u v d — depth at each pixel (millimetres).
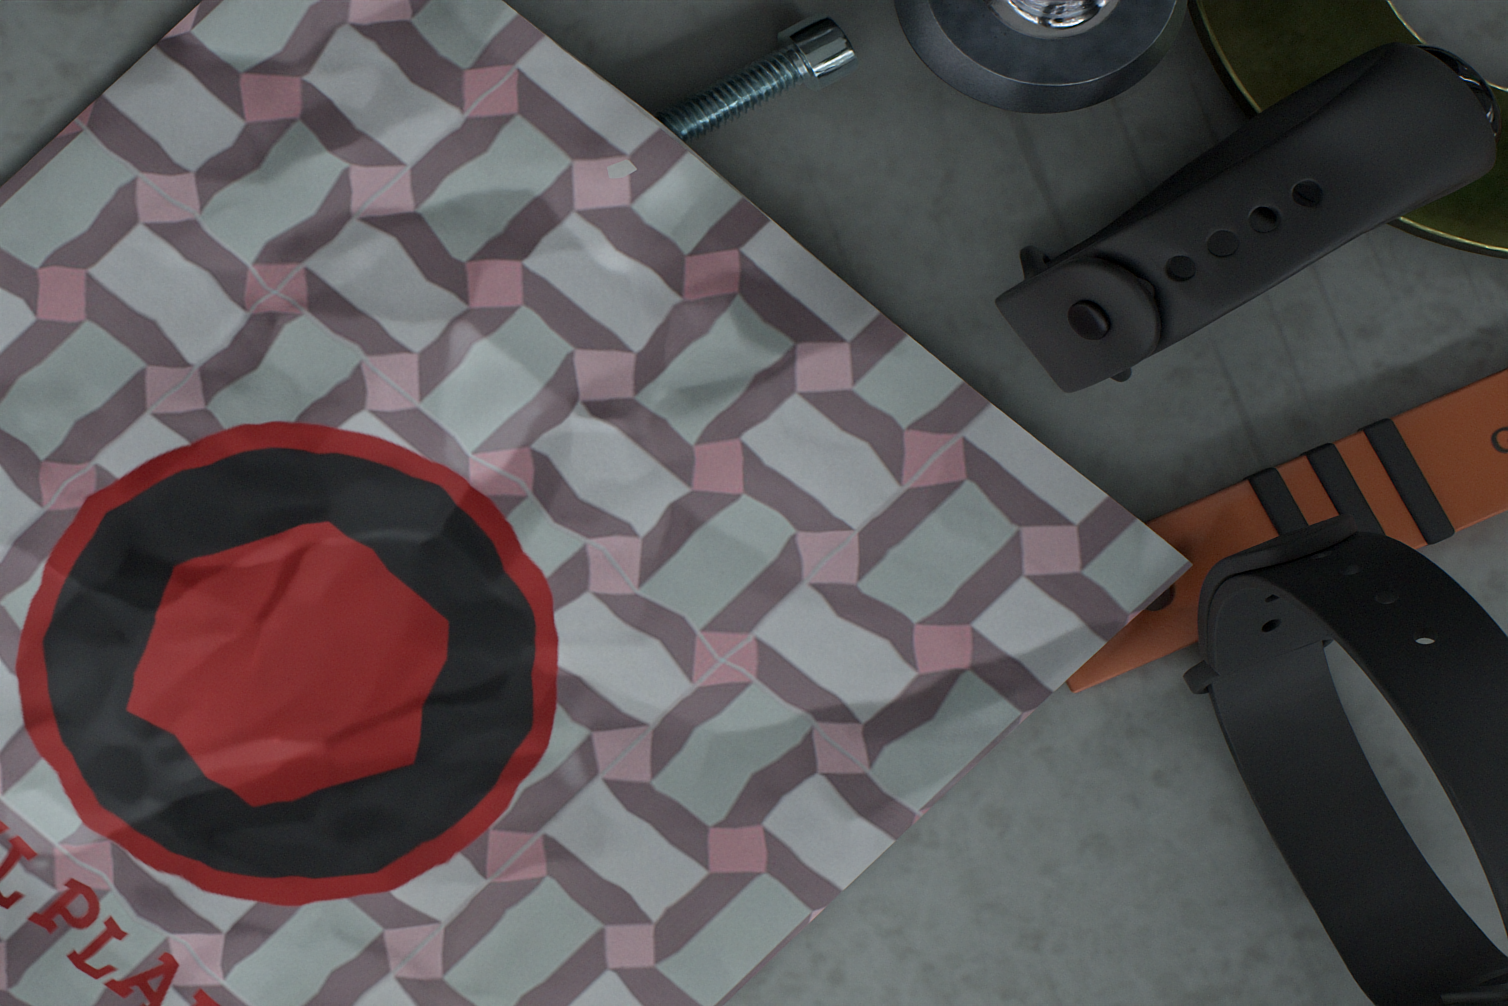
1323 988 458
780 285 458
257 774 458
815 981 458
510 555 459
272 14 461
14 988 456
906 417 459
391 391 460
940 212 463
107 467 460
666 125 457
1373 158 403
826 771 457
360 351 460
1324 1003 458
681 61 464
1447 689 392
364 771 458
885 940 458
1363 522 456
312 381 460
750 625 459
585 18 464
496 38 458
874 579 459
